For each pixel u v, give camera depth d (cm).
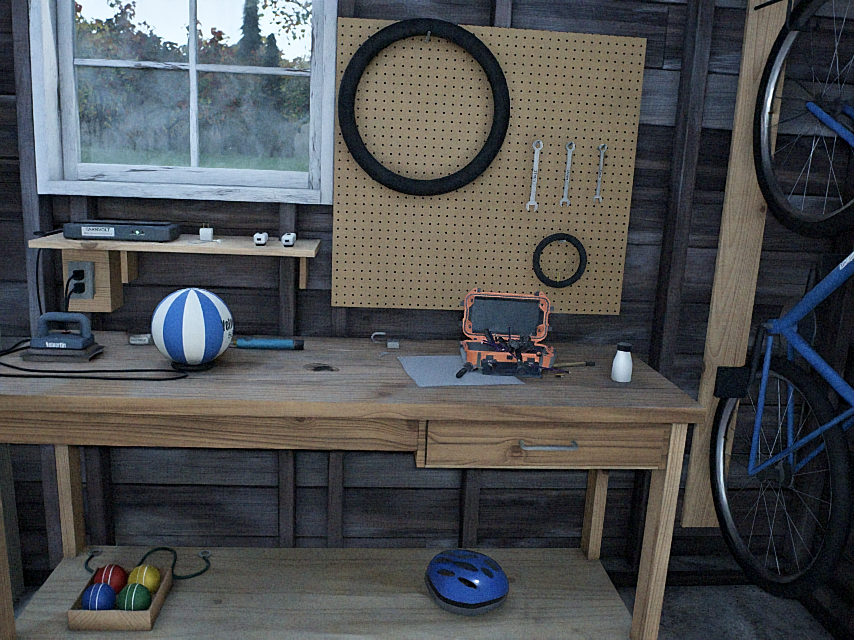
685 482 256.9
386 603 208.2
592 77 212.3
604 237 223.1
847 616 228.1
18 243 220.6
